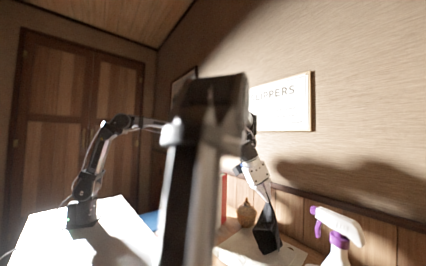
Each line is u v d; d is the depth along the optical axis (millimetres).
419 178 326
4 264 1169
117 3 1289
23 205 1255
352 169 420
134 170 1810
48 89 1366
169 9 1348
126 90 1778
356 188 410
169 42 1676
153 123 606
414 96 337
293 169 552
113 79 1696
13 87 1223
